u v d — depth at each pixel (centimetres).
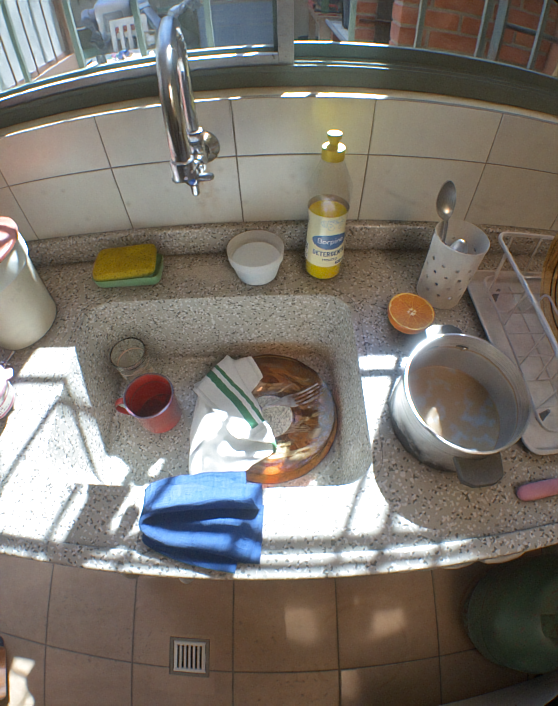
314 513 41.7
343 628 100.8
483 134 47.8
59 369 53.7
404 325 52.7
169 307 62.4
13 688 83.4
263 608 105.4
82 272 65.6
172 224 63.1
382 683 89.6
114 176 54.4
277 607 105.5
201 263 65.4
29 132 45.9
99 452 59.9
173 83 24.7
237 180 56.2
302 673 93.2
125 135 48.6
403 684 88.7
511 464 43.5
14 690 83.0
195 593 108.2
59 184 54.5
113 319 64.1
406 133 49.0
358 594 106.7
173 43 24.5
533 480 42.0
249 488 42.9
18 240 47.1
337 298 60.2
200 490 42.8
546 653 62.5
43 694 84.1
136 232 62.8
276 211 61.4
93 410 59.7
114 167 53.1
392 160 53.0
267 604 106.1
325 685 90.6
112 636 99.0
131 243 64.1
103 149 50.2
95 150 50.1
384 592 106.5
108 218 61.2
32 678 87.0
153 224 62.9
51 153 49.5
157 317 64.2
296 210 61.3
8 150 47.8
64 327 58.4
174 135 27.0
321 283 61.8
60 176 53.3
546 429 42.6
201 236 63.5
